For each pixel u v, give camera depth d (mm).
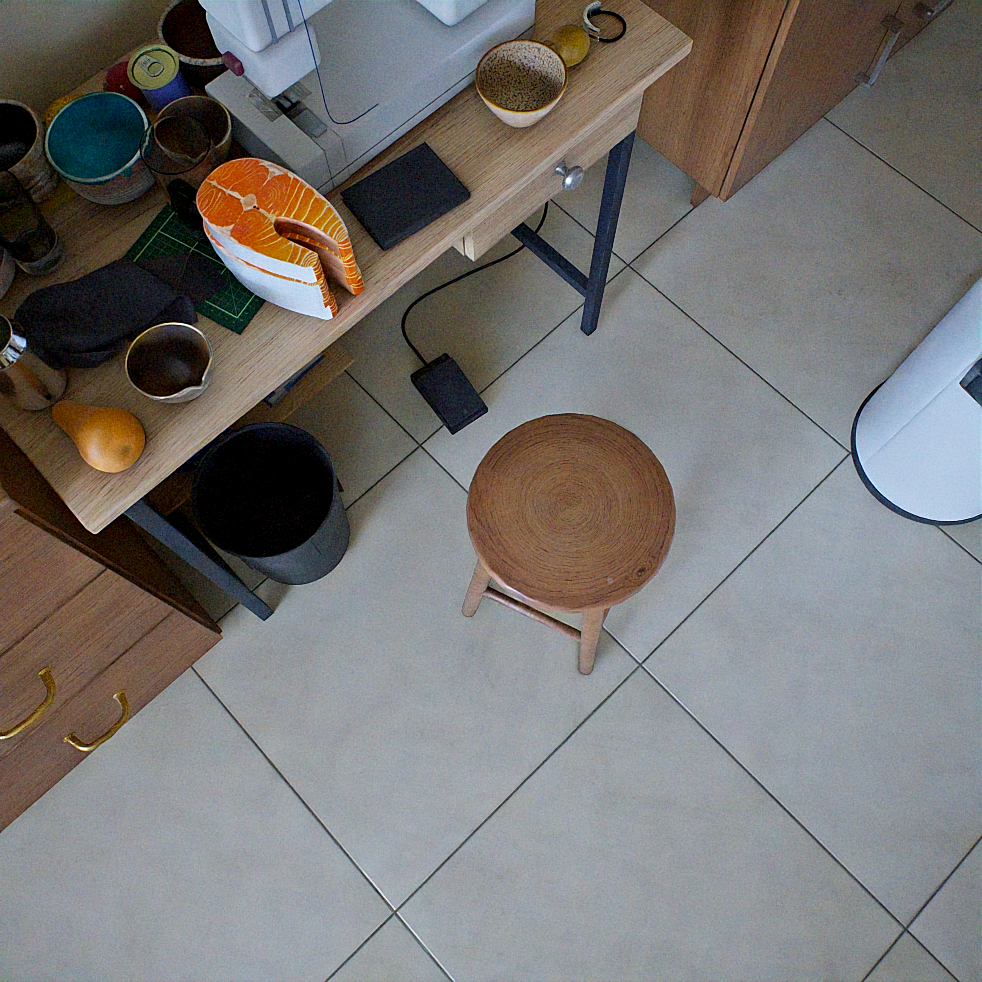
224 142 1019
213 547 1714
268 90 937
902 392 1536
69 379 998
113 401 988
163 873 1524
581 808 1544
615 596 1210
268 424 1507
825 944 1467
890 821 1527
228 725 1603
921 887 1492
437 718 1599
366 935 1486
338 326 1014
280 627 1660
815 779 1552
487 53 1066
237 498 1636
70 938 1494
